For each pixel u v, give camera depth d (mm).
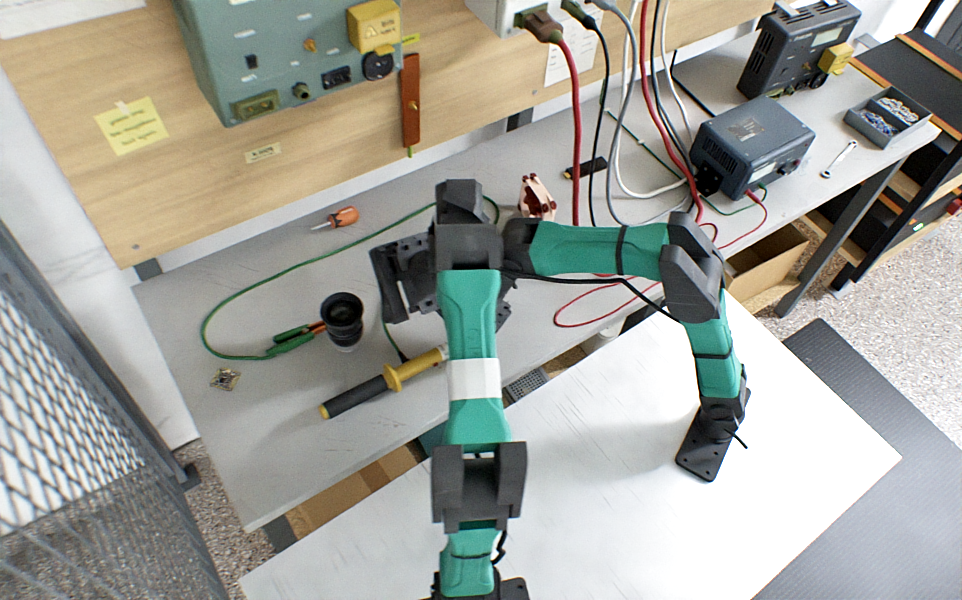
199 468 1873
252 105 913
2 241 1044
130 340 1429
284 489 1059
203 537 1672
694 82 1707
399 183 1437
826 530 1912
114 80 946
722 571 1078
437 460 653
